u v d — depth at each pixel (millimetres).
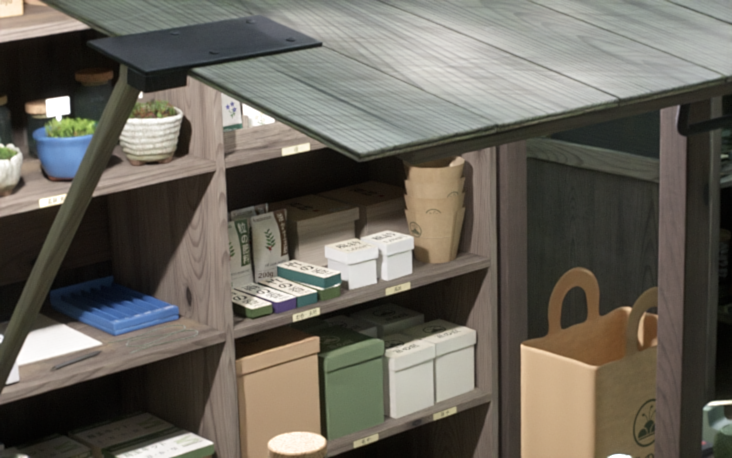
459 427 4522
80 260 4078
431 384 4312
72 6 1373
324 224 4251
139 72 1236
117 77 3954
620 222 5544
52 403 4136
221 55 1275
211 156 3728
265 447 3989
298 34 1339
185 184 3825
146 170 3653
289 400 4009
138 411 4105
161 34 1310
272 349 3955
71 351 3709
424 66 1308
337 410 4124
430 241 4254
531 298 5896
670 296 2424
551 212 5750
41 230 3994
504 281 4348
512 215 4307
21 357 3677
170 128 3664
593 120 1273
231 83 1232
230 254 4077
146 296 3990
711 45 1431
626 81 1319
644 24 1469
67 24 3421
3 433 4061
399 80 1270
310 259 4254
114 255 4115
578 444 2846
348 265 4076
